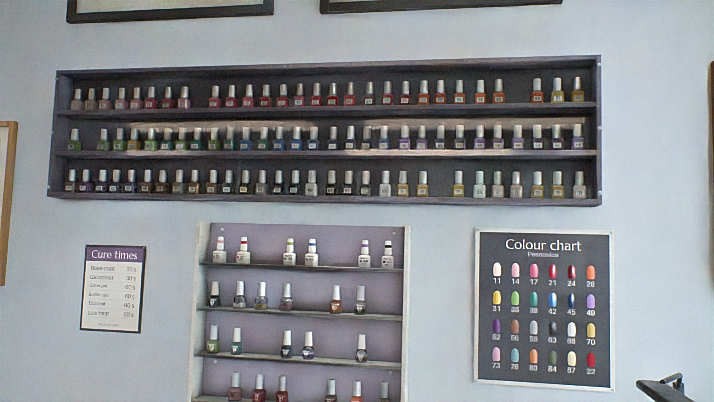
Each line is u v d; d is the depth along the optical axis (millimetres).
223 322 1764
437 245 1680
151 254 1832
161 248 1828
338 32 1792
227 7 1839
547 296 1603
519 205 1641
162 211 1839
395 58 1753
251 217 1786
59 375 1849
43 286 1888
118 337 1826
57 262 1887
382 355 1672
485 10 1719
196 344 1717
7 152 1932
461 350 1642
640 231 1588
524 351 1600
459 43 1723
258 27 1840
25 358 1875
